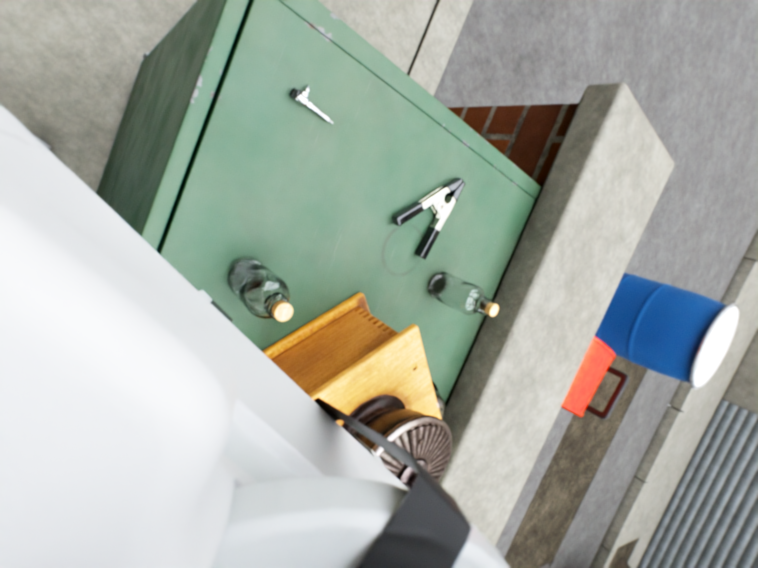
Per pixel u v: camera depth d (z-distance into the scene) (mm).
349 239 457
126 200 479
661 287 2109
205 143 345
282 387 83
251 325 421
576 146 595
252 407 62
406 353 407
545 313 632
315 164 407
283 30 352
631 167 647
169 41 575
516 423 690
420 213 505
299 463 63
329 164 416
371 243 476
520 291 605
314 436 75
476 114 801
